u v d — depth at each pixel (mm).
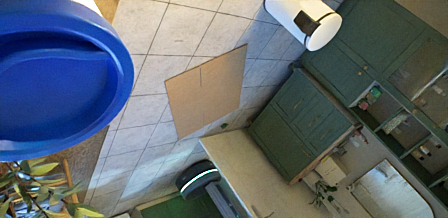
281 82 2881
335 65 2373
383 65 2097
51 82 162
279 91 2722
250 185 2626
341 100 2360
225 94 2381
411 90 2249
